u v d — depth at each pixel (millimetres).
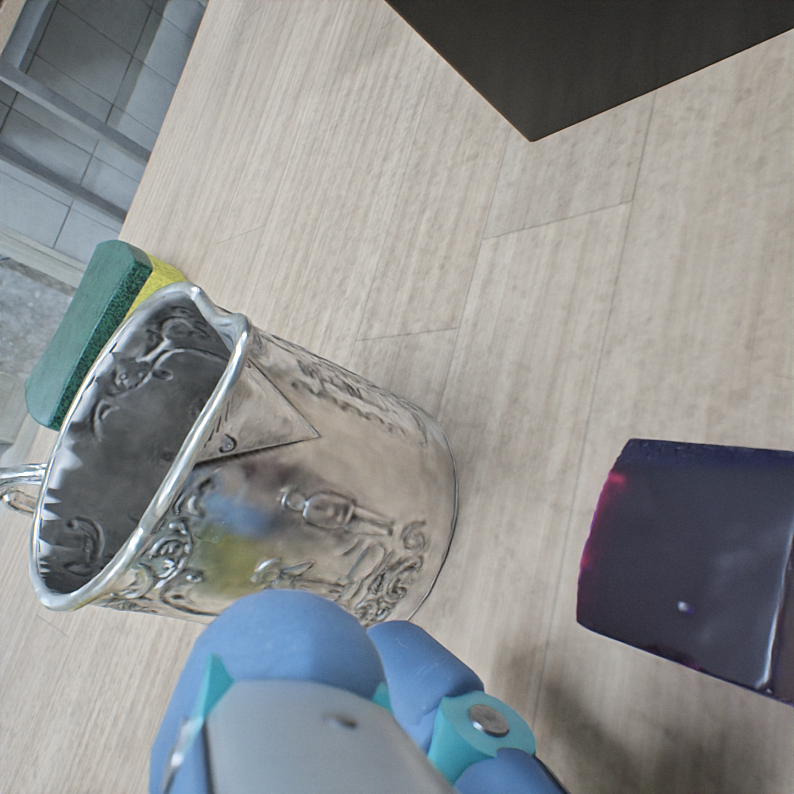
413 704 99
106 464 164
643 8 140
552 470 140
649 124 156
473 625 140
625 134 160
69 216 2400
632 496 96
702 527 88
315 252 247
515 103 171
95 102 2471
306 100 303
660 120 154
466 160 201
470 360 169
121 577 115
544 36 151
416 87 238
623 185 155
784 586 79
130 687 228
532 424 148
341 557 136
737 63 145
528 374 154
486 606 140
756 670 78
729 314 125
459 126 210
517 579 137
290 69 331
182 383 170
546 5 144
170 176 410
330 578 136
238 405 114
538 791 86
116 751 219
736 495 87
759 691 78
